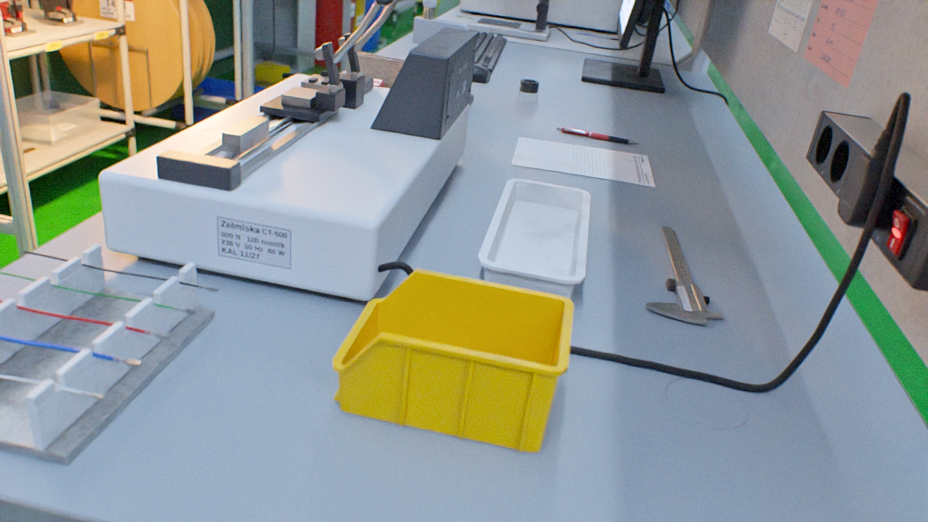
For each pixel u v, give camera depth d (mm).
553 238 833
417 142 815
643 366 613
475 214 879
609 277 765
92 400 486
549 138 1207
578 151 1154
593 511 462
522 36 2085
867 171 556
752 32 1349
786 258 863
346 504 444
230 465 463
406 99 815
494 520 446
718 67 1621
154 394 516
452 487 467
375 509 443
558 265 771
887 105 707
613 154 1159
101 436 473
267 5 4975
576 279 686
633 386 591
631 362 614
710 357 644
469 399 493
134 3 2935
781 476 512
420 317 582
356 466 474
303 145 762
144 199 639
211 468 459
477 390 488
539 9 2092
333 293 644
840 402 603
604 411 557
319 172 696
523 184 915
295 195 639
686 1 2401
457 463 487
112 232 660
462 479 474
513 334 572
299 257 634
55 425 452
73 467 447
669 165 1146
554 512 457
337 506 442
